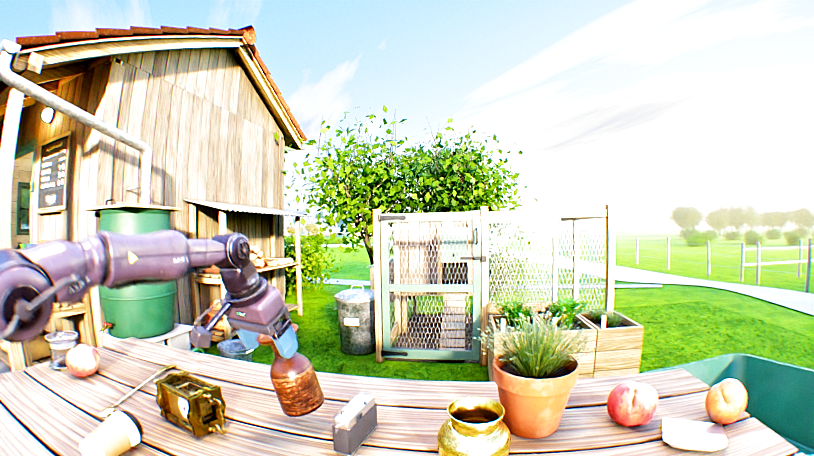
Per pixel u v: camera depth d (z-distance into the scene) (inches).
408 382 30.56
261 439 20.30
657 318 132.16
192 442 18.67
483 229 103.61
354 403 21.39
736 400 14.63
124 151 87.17
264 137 170.18
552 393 18.83
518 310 90.86
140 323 72.53
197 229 122.10
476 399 19.50
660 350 95.73
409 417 24.13
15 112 50.34
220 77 131.90
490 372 88.91
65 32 54.19
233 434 20.47
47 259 8.17
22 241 134.40
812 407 19.95
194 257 15.34
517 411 20.11
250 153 158.06
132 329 71.37
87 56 64.41
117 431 15.18
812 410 19.73
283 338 19.88
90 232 78.30
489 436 16.58
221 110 134.58
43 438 13.71
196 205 121.49
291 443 20.18
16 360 48.87
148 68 93.00
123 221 71.25
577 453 17.39
